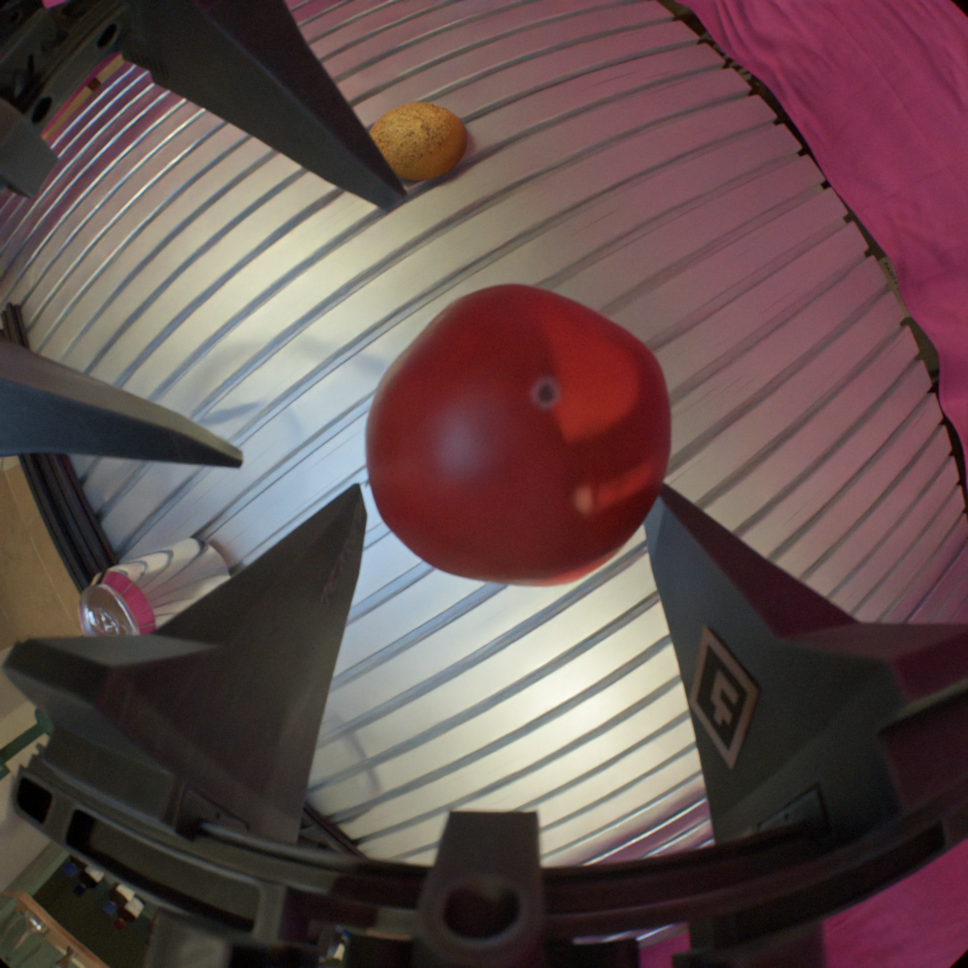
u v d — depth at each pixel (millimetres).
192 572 287
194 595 280
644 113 304
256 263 318
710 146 318
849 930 237
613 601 343
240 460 77
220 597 71
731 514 337
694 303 322
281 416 330
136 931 734
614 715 353
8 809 665
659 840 370
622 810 365
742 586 66
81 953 393
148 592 235
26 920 342
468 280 321
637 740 356
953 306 255
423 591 342
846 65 191
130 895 735
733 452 333
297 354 326
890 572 348
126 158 303
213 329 323
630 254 318
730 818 62
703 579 77
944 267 244
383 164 72
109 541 340
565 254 319
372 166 71
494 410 70
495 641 359
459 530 77
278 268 319
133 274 321
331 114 63
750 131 314
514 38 296
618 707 352
